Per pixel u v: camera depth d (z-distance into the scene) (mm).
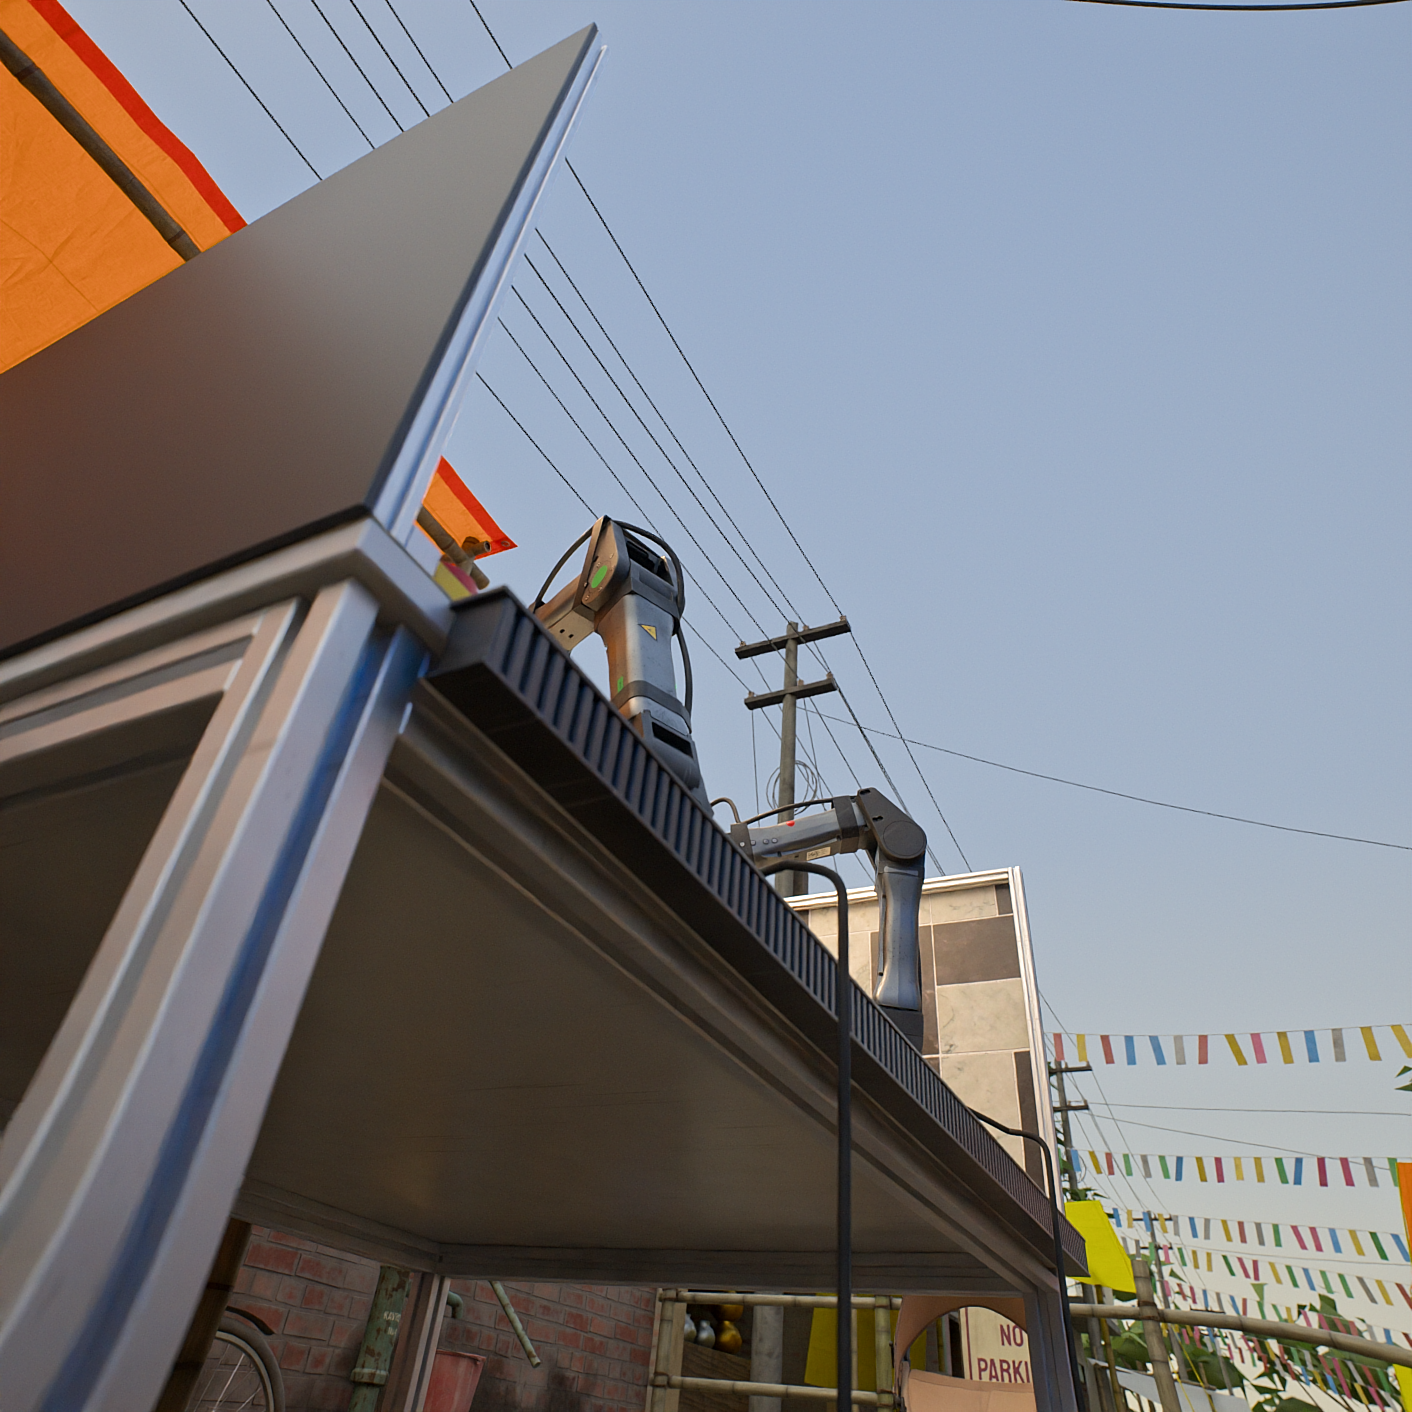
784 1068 652
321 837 340
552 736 413
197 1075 289
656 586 961
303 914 326
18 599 521
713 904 520
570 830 492
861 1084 724
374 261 602
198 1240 267
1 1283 237
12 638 485
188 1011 280
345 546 380
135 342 809
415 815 435
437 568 477
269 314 644
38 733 436
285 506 419
